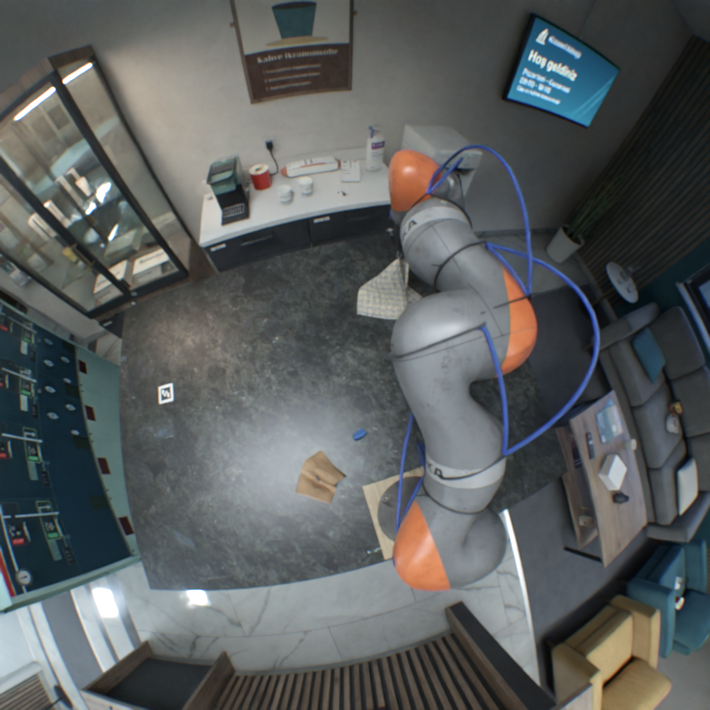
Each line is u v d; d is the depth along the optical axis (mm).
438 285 420
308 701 691
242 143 992
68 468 705
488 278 330
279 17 466
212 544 709
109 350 1800
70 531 540
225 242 1080
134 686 530
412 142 1081
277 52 614
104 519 744
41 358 792
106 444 1039
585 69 579
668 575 697
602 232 1769
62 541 478
